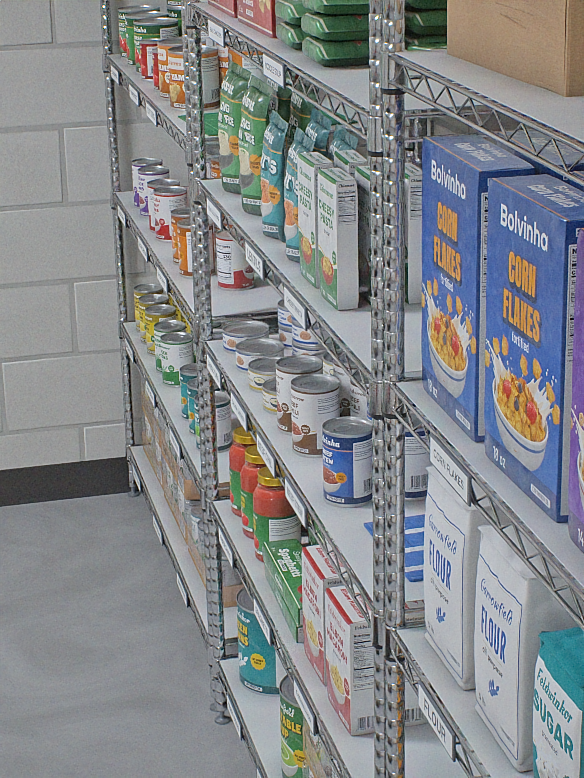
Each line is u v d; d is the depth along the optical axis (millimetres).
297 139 2569
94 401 4580
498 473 1704
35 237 4401
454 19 1794
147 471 4415
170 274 3598
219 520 3246
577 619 1465
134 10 4133
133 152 4391
